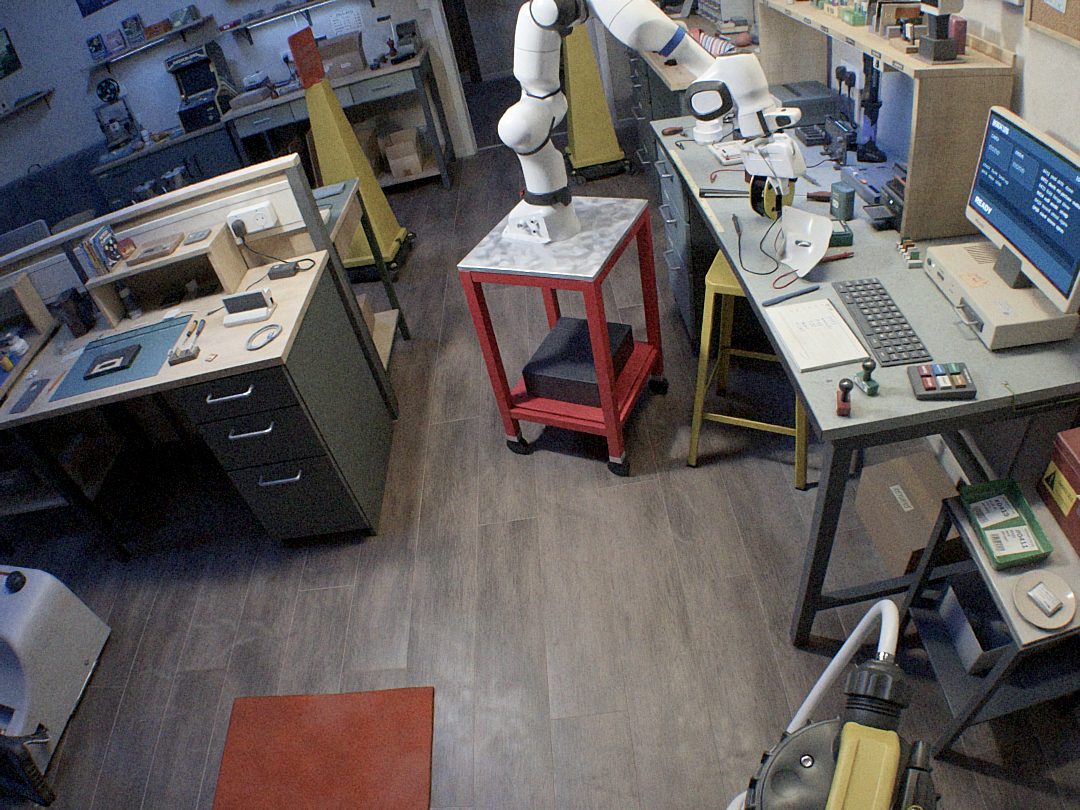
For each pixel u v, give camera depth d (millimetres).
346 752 1577
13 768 1211
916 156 1295
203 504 2383
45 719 1626
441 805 1447
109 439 2450
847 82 1910
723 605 1717
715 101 1275
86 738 1686
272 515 2011
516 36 1453
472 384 2611
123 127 4197
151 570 2173
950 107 1215
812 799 789
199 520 2322
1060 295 1005
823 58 2102
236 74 4059
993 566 1038
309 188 1936
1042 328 1078
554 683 1644
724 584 1764
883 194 1505
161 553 2228
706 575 1797
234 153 3961
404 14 3905
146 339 1847
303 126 4363
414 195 4211
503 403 2121
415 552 2044
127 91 4024
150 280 2065
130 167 3933
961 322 1198
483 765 1509
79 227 1922
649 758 1452
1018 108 1202
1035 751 1222
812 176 1763
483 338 1956
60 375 1807
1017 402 1046
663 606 1752
